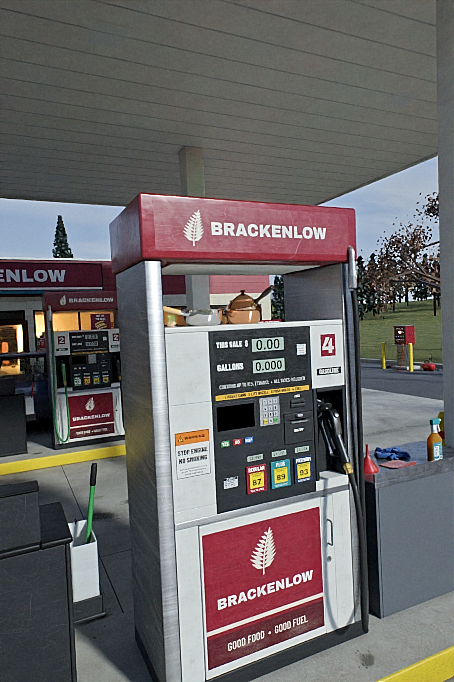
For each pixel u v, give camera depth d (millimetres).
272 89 5747
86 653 2440
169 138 7090
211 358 2087
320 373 2338
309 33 4681
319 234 2282
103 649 2463
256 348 2181
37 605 1860
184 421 2039
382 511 2592
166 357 1999
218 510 2116
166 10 4247
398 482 2624
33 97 5700
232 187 9786
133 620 2687
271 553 2231
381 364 17471
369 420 8184
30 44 4664
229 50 4898
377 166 8892
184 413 2038
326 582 2370
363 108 6401
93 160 7874
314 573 2338
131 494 2411
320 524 2348
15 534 1823
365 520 2435
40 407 8231
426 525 2735
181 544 2042
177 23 4432
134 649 2450
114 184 9226
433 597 2767
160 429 1988
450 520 2817
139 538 2306
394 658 2306
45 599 1872
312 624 2338
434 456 2812
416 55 5182
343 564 2419
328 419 2347
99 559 3715
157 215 1938
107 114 6218
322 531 2354
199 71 5270
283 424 2253
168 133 6906
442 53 3144
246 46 4843
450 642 2403
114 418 6893
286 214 2200
